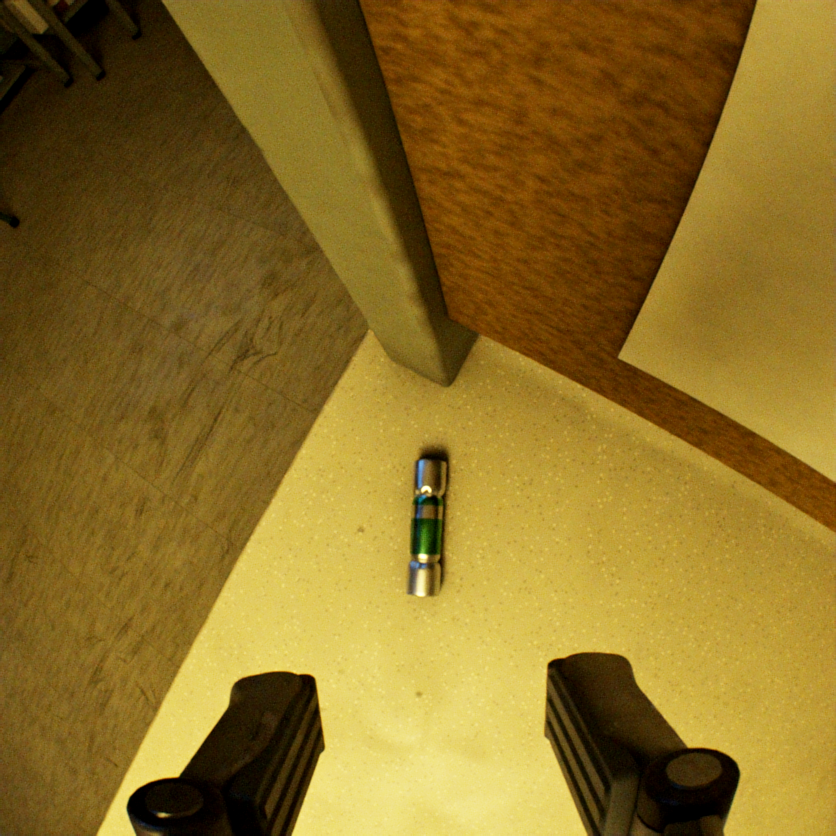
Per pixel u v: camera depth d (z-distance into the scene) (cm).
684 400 13.9
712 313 9.2
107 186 142.3
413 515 22.9
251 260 126.6
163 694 109.6
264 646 23.8
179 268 130.2
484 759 21.1
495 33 6.1
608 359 14.5
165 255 132.0
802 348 8.1
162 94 147.1
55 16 123.9
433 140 9.5
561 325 14.3
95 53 162.7
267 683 8.2
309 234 125.2
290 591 24.2
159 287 130.3
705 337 10.1
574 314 13.2
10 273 144.1
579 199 8.8
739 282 7.9
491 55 6.6
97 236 138.6
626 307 11.3
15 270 143.8
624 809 5.1
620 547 22.0
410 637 22.9
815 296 6.7
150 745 23.7
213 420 120.1
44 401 130.9
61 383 130.7
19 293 141.2
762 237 6.5
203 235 131.0
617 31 5.0
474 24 6.2
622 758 5.5
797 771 17.6
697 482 21.9
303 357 119.2
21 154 157.3
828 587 19.5
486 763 21.0
